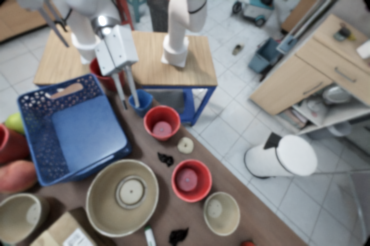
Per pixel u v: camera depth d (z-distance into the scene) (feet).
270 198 3.894
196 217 1.391
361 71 2.714
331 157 4.674
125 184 1.368
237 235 1.383
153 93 3.699
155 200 1.126
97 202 1.140
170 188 1.458
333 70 2.979
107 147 1.505
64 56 2.240
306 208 3.931
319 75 3.190
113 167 1.203
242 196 1.528
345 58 2.758
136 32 2.672
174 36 2.073
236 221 1.241
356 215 4.054
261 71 5.569
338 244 3.695
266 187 3.994
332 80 3.096
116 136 1.563
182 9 1.698
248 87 5.338
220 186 1.536
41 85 2.060
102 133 1.553
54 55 2.221
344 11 3.133
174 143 1.647
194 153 1.635
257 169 3.718
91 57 2.181
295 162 2.854
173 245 1.258
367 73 2.677
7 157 1.204
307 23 4.172
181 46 2.269
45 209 1.126
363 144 4.798
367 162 4.794
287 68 3.535
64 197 1.304
